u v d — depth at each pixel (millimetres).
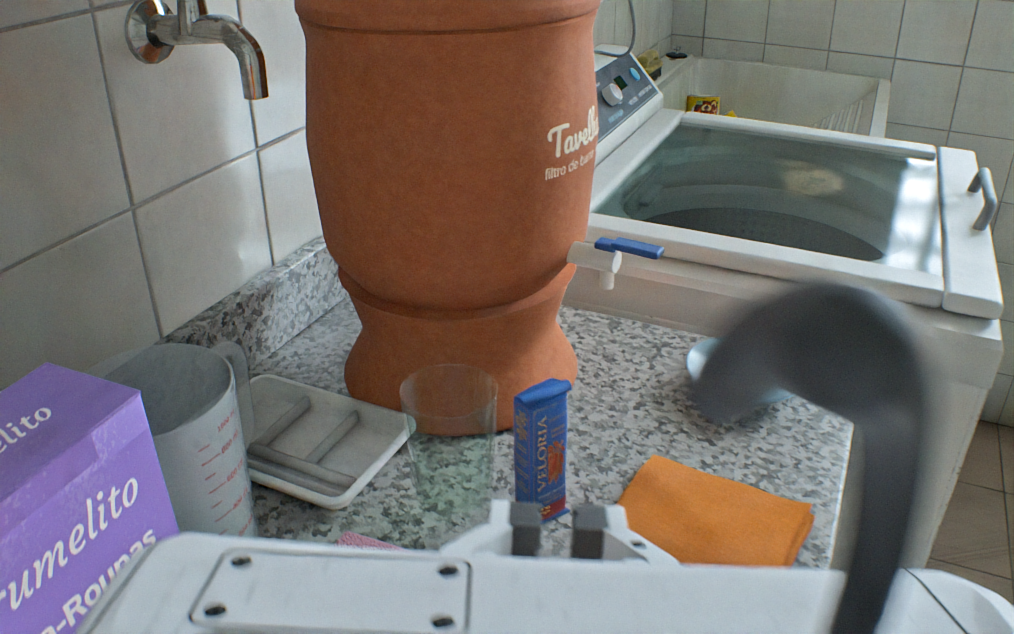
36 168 544
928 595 173
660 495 602
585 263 645
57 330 588
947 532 1770
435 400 683
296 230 832
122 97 598
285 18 746
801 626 163
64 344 597
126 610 160
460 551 204
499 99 549
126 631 154
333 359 794
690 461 654
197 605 164
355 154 576
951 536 1759
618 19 1633
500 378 687
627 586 177
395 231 594
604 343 814
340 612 165
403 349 676
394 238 597
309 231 853
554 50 559
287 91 772
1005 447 2025
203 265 719
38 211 553
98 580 403
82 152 576
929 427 53
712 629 162
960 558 1700
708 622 164
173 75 639
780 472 639
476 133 554
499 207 583
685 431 689
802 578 180
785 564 539
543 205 601
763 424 694
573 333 831
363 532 589
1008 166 1827
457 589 174
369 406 695
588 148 621
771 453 660
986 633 157
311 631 158
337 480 627
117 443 402
